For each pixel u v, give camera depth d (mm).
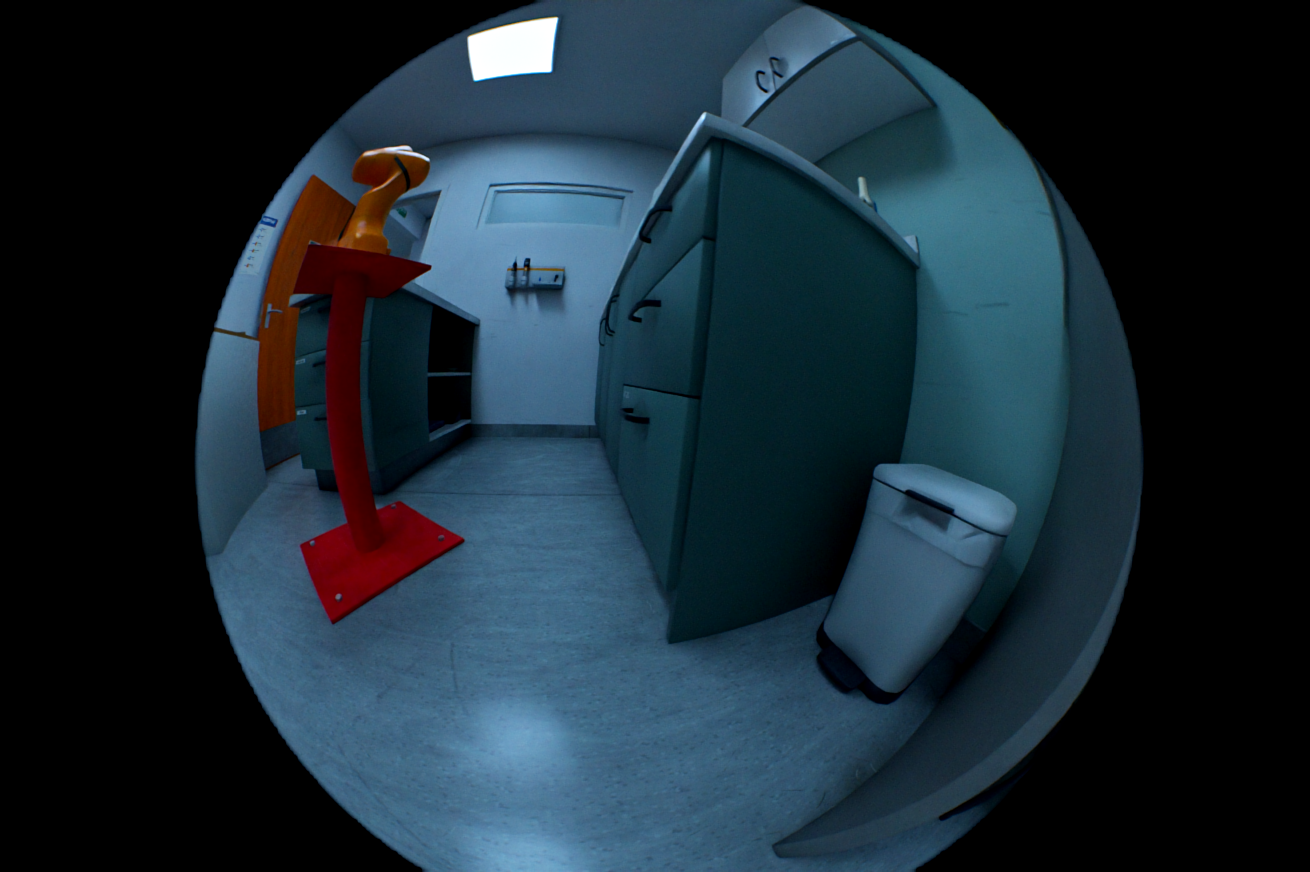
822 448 430
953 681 246
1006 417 277
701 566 416
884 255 370
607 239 1682
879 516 355
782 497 429
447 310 1074
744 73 352
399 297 659
